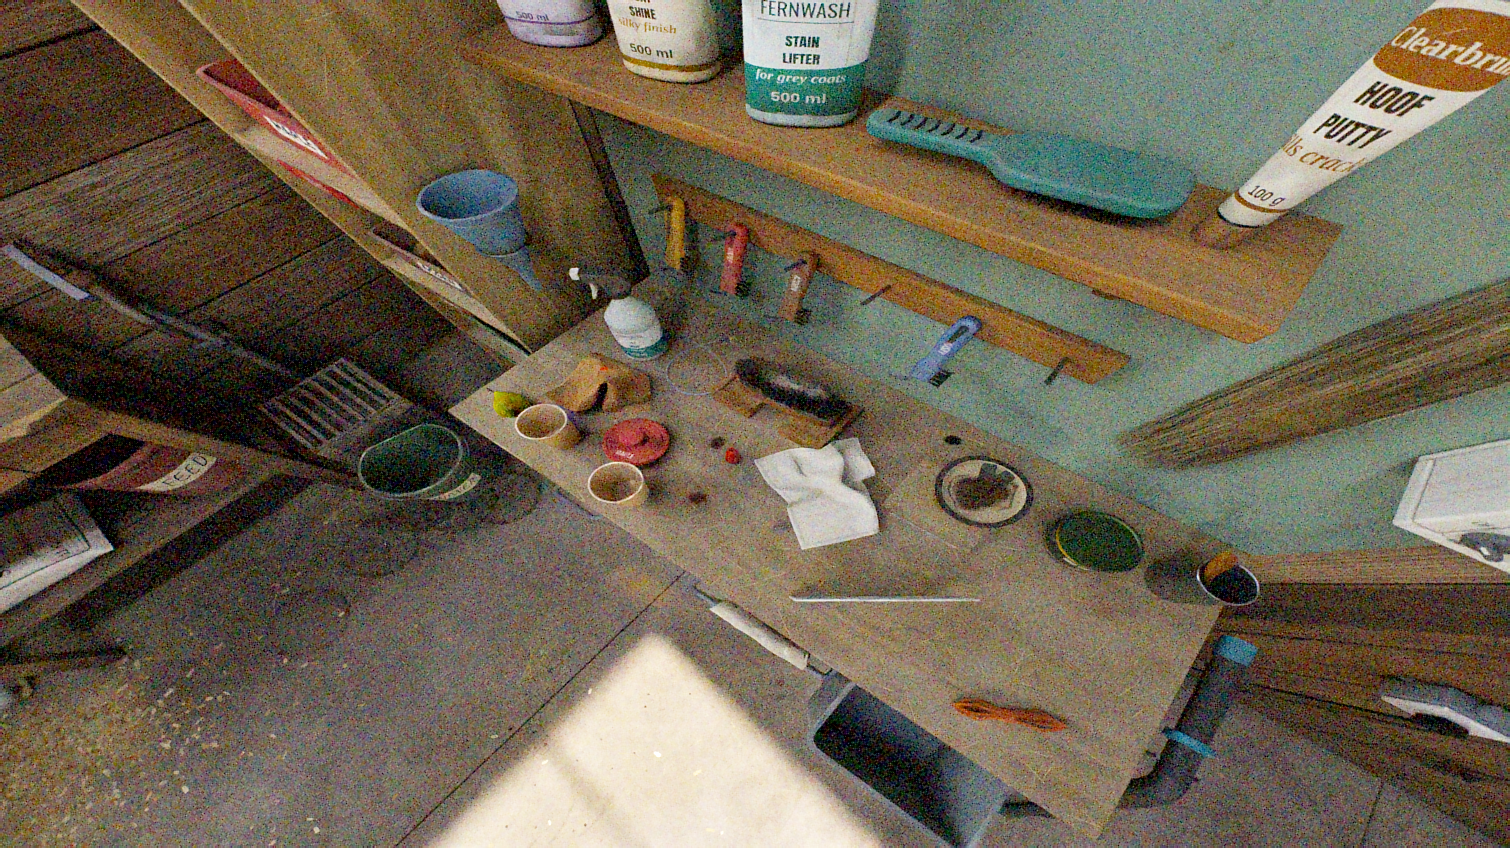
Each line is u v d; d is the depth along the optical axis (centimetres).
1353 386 38.9
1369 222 32.1
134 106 103.7
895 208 36.2
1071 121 36.5
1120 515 74.0
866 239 58.6
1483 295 31.3
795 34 33.0
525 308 90.3
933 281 57.7
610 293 72.9
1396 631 69.4
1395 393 37.3
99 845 124.4
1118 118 34.8
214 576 157.3
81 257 113.4
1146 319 47.2
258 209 130.6
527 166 71.2
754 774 128.2
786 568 71.4
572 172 77.3
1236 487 60.2
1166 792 58.6
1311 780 124.6
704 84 43.5
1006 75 36.3
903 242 55.8
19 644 148.7
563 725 134.7
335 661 144.1
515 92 62.9
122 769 132.2
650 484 78.4
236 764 132.2
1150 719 61.2
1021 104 37.4
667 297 98.1
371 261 160.8
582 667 141.7
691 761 129.9
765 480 78.2
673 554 72.8
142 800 128.8
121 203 112.0
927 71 39.0
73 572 129.7
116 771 132.1
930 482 75.5
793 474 77.8
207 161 117.3
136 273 122.1
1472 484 37.9
